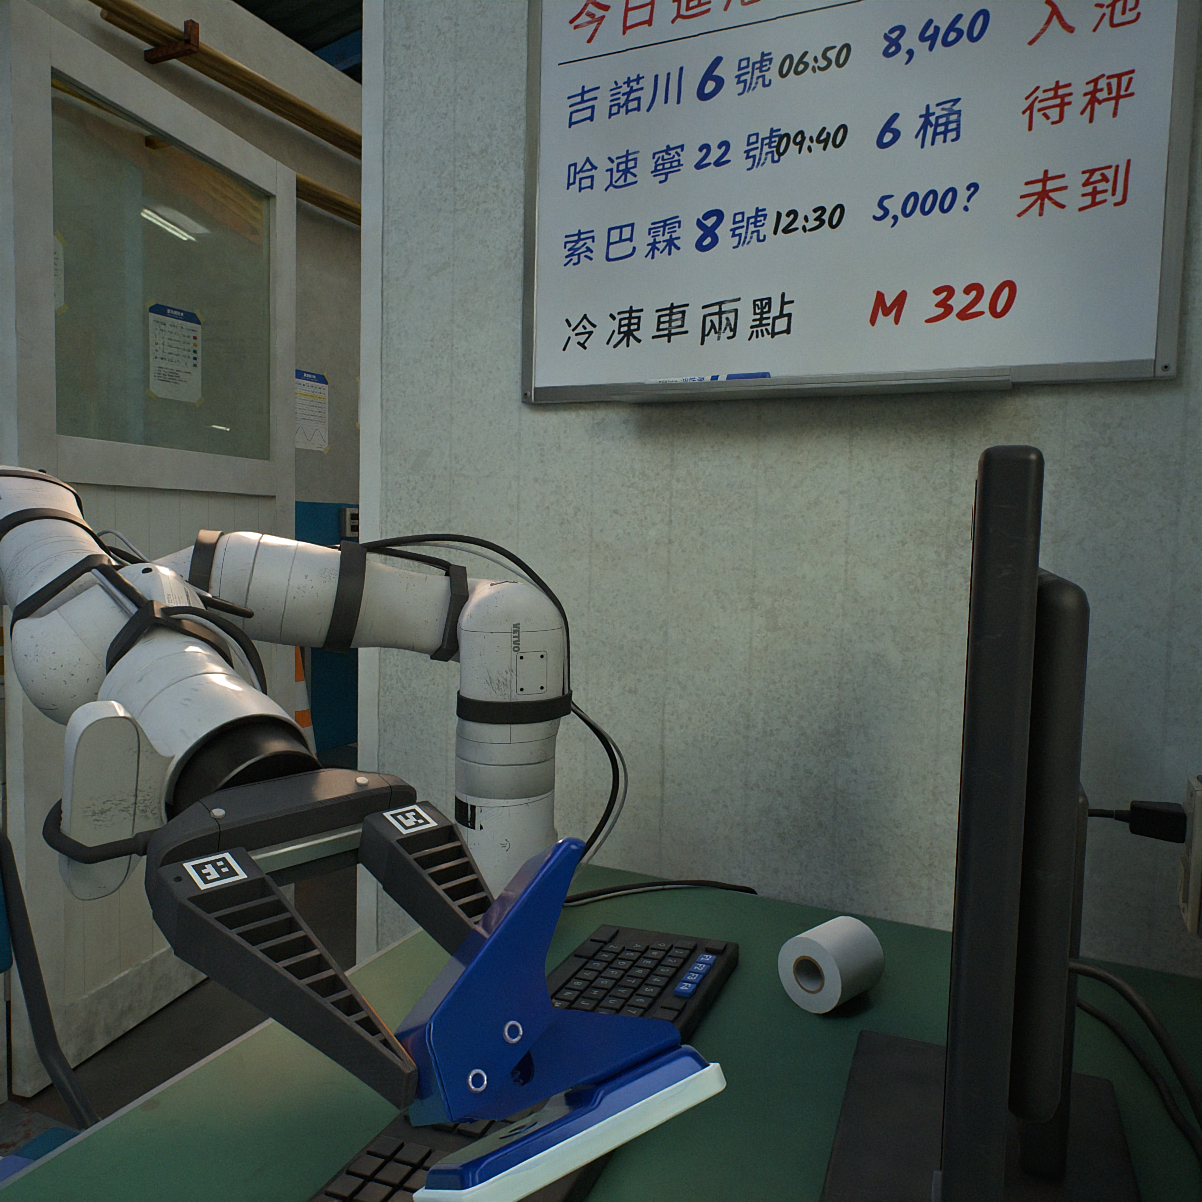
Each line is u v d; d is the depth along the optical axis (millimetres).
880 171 982
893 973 850
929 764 1006
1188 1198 568
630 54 1090
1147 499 909
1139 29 880
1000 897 355
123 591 533
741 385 1002
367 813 445
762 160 1033
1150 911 927
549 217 1144
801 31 1008
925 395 988
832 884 1057
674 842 1134
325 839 426
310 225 3749
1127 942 936
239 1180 564
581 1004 743
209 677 480
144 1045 2074
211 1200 547
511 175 1178
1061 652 398
